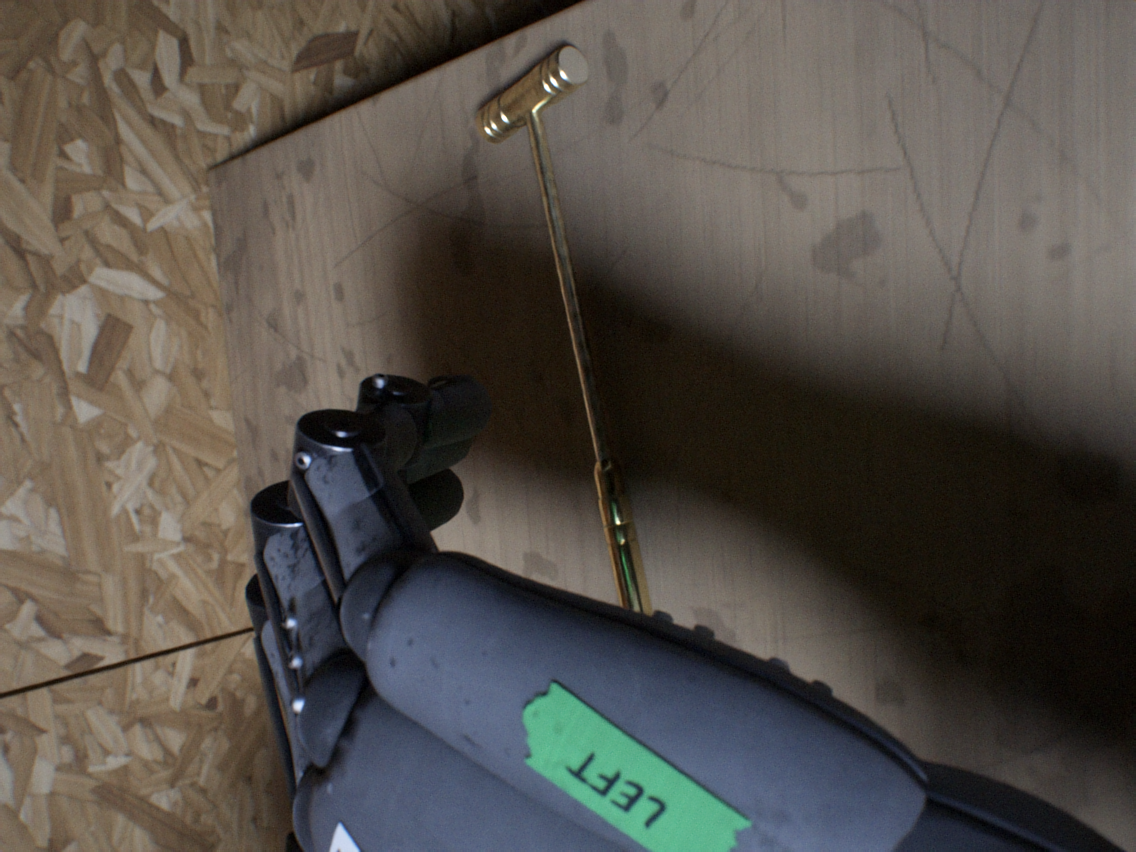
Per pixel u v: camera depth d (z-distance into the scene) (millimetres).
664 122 260
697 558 270
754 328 245
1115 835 191
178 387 520
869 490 224
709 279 254
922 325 209
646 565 287
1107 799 191
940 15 197
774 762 92
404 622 108
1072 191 182
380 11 587
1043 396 191
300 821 135
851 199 219
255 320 494
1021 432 195
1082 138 179
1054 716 197
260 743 559
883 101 210
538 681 101
